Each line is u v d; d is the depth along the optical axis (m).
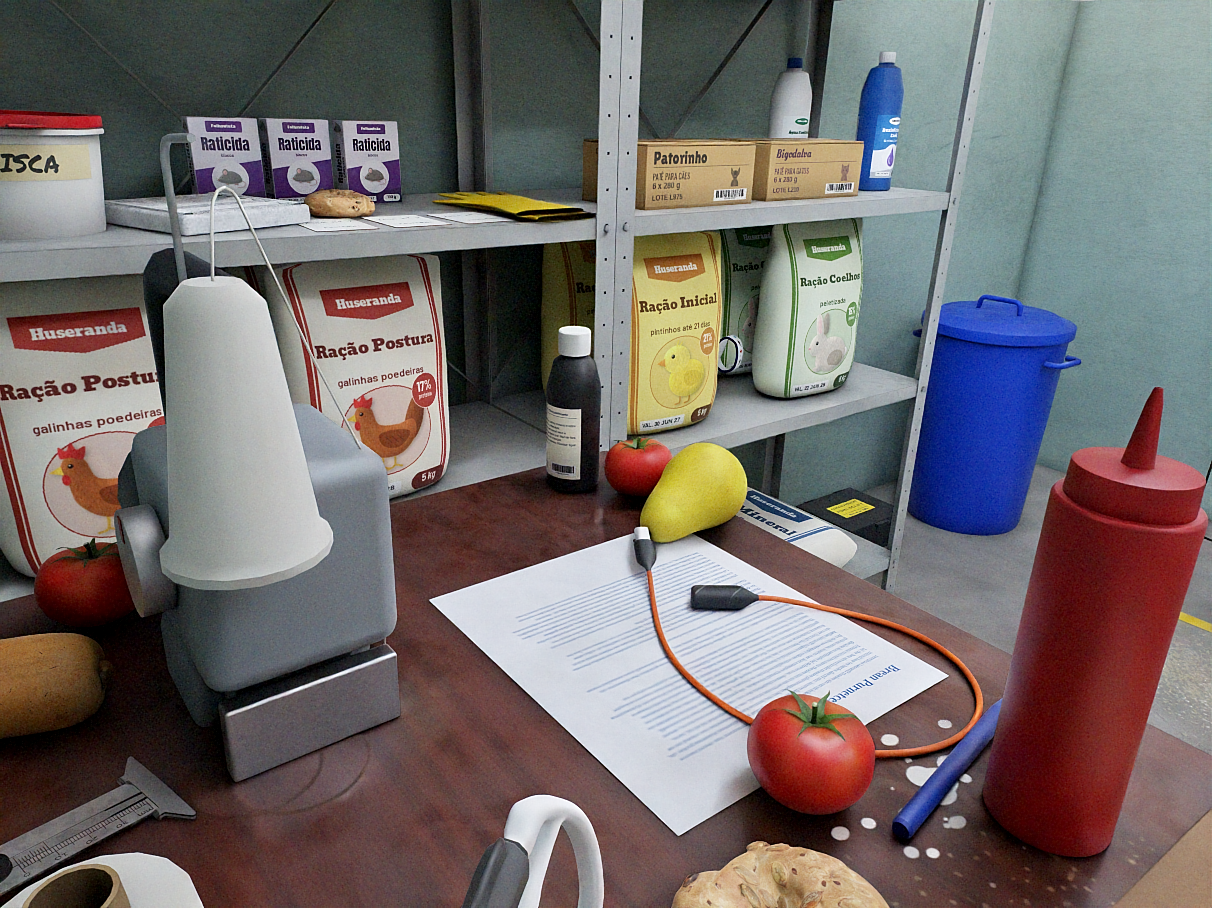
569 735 0.465
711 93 1.936
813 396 1.856
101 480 1.056
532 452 1.518
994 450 2.405
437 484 1.381
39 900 0.240
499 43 1.610
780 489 2.523
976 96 1.761
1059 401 2.936
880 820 0.417
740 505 0.678
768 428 1.697
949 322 2.374
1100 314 2.781
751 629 0.562
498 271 1.751
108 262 0.949
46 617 0.559
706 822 0.412
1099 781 0.384
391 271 1.247
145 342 1.057
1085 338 2.831
